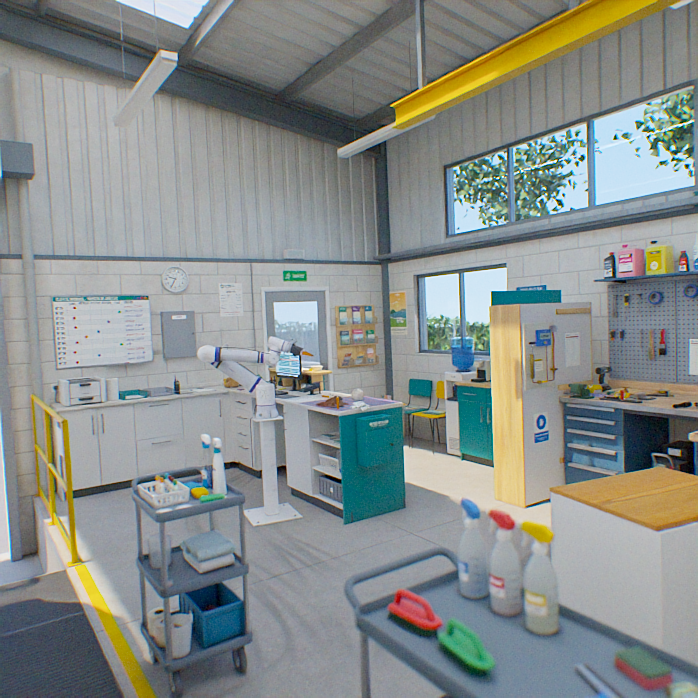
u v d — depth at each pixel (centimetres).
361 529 461.0
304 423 523.6
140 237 655.8
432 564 391.0
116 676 281.1
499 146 652.8
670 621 237.1
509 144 640.5
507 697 118.8
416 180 768.1
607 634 138.6
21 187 575.3
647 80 511.5
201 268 690.4
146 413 612.6
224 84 688.2
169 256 674.8
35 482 598.3
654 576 237.4
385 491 495.7
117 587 377.2
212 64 682.2
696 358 484.1
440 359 745.3
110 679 279.2
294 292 760.3
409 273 784.8
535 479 499.4
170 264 670.1
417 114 404.2
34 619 342.5
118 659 295.4
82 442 578.7
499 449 511.4
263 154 737.1
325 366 788.8
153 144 661.6
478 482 573.7
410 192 782.6
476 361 639.6
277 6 561.4
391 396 834.7
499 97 645.7
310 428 519.2
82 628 327.6
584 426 498.1
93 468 584.8
